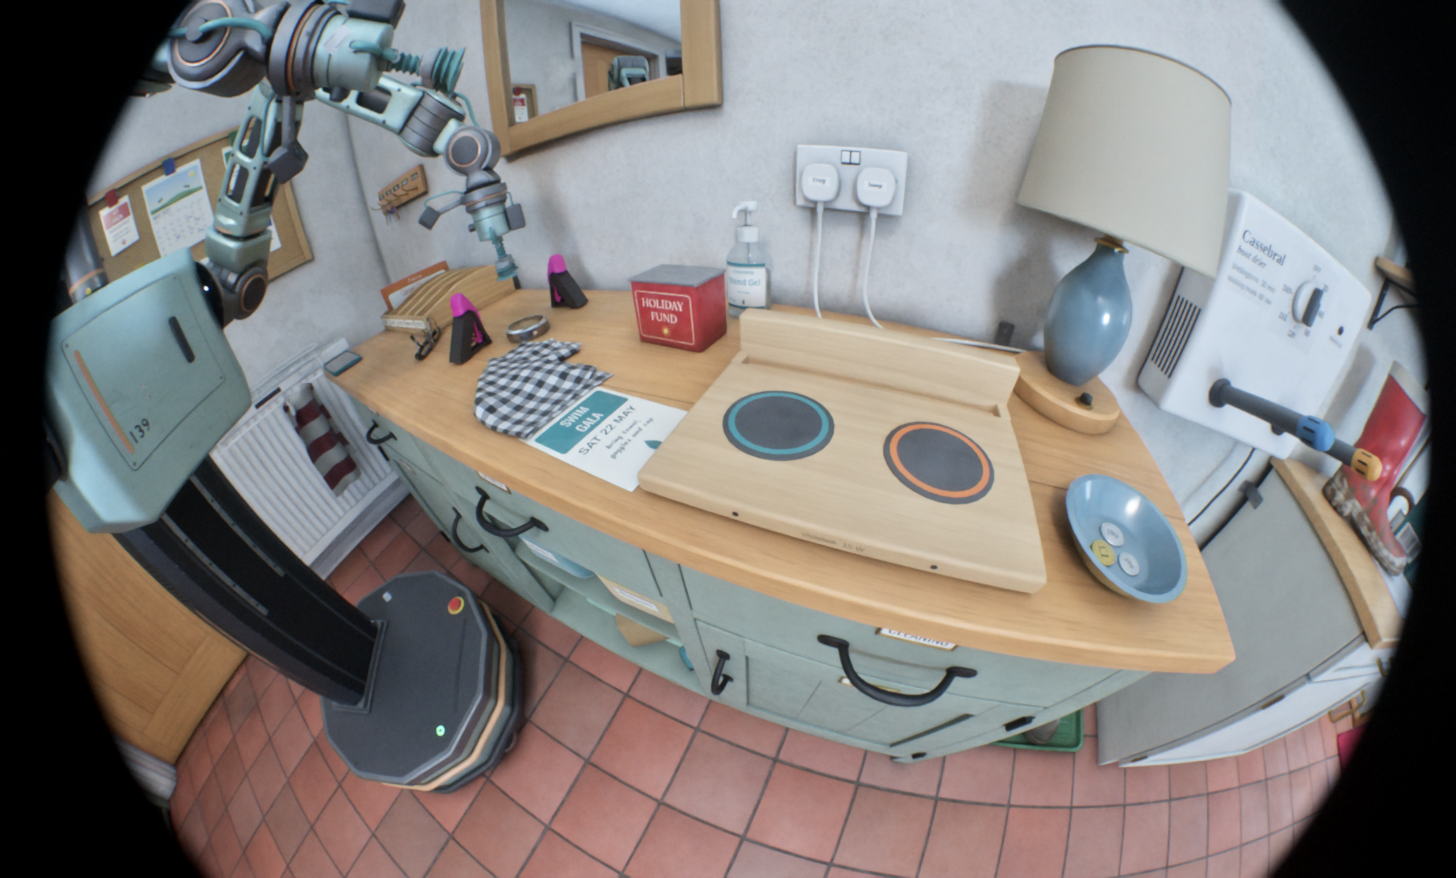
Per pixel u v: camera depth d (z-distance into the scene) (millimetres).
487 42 402
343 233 813
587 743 687
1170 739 312
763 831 538
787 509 235
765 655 386
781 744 699
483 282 687
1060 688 228
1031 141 305
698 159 495
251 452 596
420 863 343
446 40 422
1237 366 232
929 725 406
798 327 363
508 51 422
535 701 755
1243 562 308
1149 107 117
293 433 741
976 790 536
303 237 665
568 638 907
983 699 290
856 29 302
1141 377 379
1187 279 265
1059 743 558
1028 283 417
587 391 385
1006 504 224
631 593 553
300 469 778
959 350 316
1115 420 302
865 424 300
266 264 287
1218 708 235
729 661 452
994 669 242
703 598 341
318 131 554
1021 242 390
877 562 222
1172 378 307
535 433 334
